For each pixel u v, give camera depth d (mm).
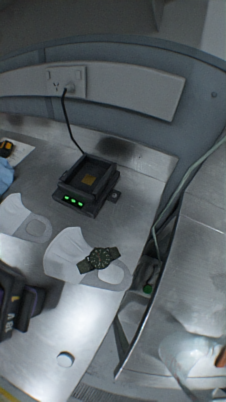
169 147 350
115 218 362
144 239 341
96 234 336
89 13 132
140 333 229
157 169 410
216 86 190
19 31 162
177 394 492
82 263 251
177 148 342
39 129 461
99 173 404
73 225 341
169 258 321
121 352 263
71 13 132
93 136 405
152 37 158
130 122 337
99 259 253
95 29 166
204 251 335
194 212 394
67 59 238
